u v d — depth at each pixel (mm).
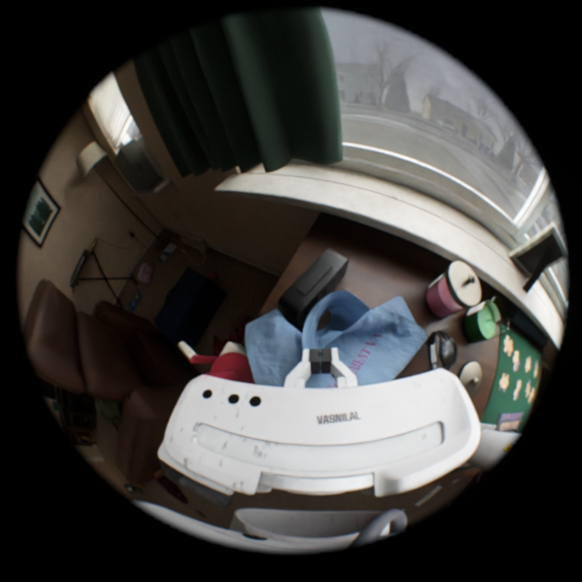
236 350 230
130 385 351
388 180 322
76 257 670
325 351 128
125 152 382
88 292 896
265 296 1048
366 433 53
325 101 144
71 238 550
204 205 730
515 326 142
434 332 203
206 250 1335
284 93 158
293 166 402
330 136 202
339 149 229
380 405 66
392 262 307
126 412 229
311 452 50
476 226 222
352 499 294
